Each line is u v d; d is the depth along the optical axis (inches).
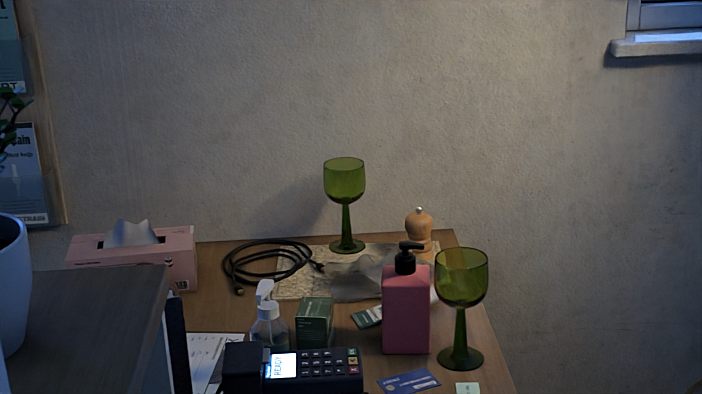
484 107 73.65
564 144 75.18
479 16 70.93
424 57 71.88
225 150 73.82
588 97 73.81
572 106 74.02
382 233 76.81
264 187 75.16
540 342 82.00
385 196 76.03
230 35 70.44
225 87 71.92
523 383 83.50
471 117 73.90
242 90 72.08
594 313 81.20
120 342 35.40
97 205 74.96
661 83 73.70
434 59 71.99
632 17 74.18
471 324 62.34
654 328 82.10
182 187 74.78
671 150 75.88
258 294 53.66
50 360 34.36
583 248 78.78
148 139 73.14
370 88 72.57
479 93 73.20
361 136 74.00
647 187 76.99
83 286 39.93
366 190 75.74
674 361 83.50
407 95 72.94
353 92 72.62
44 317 37.46
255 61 71.28
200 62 71.08
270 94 72.32
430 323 58.26
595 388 84.12
